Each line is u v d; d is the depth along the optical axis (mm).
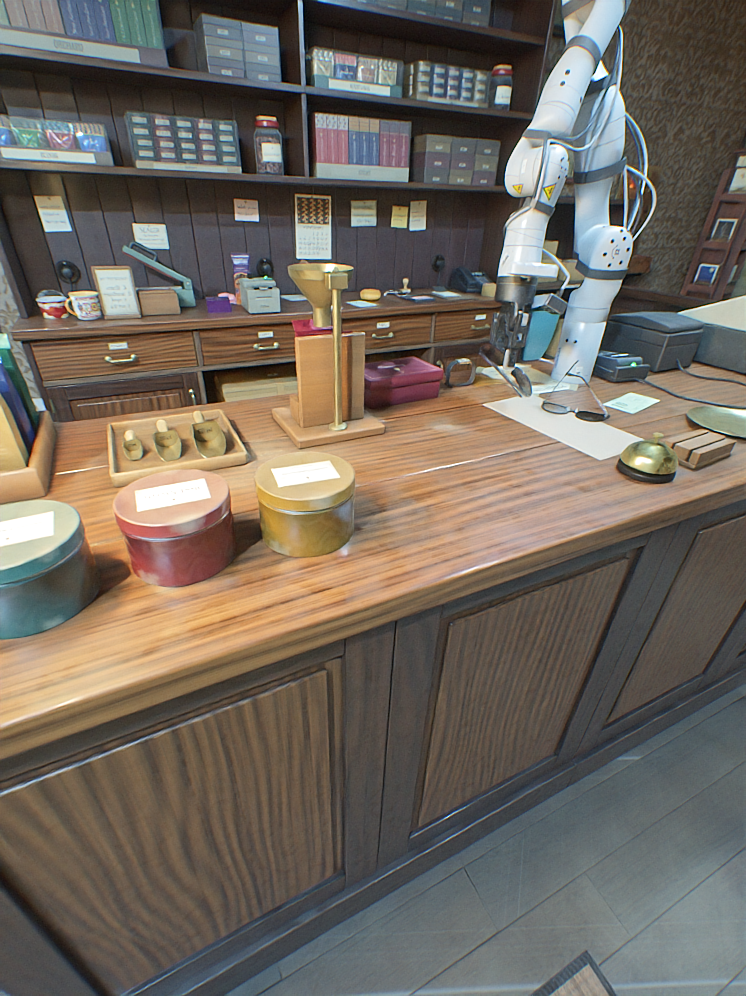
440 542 609
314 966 953
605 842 1150
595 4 786
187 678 448
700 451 788
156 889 668
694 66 2671
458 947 982
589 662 969
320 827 792
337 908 955
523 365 1296
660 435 746
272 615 495
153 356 1800
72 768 492
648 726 1299
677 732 1395
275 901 854
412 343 2257
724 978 957
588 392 1120
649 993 935
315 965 954
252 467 767
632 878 1091
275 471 584
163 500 522
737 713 1454
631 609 903
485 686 804
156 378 1843
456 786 962
